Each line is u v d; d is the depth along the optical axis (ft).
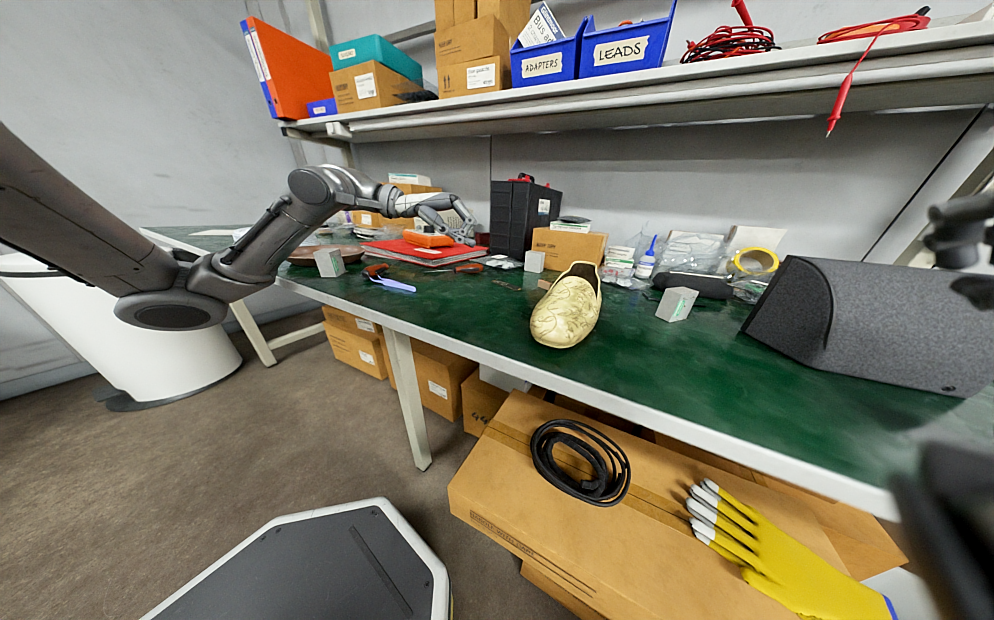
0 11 2.621
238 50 4.086
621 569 1.034
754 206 2.360
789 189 2.212
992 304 0.444
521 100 2.062
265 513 2.227
